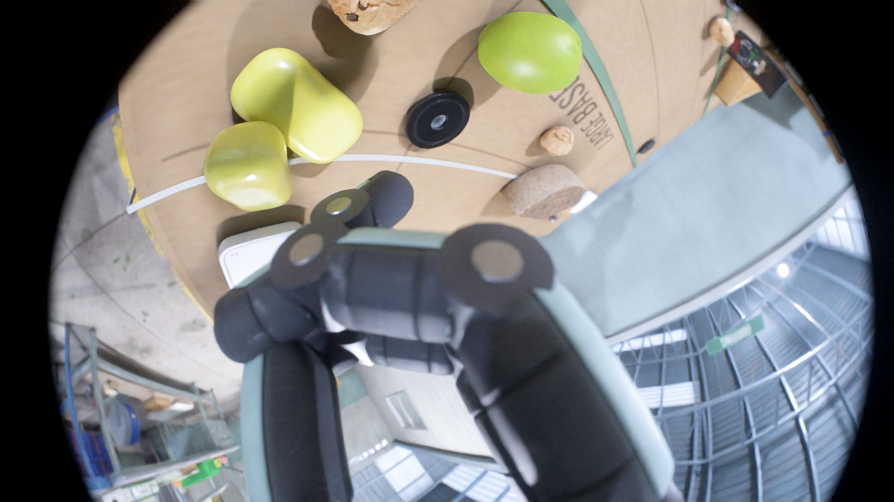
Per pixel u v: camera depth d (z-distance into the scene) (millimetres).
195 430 1229
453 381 2534
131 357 480
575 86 162
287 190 112
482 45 82
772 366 1878
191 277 125
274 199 104
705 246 476
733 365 3240
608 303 806
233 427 3378
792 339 1484
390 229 50
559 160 325
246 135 54
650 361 6398
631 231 657
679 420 3706
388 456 5364
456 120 161
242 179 65
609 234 719
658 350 6989
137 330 478
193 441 1157
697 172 405
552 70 84
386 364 74
